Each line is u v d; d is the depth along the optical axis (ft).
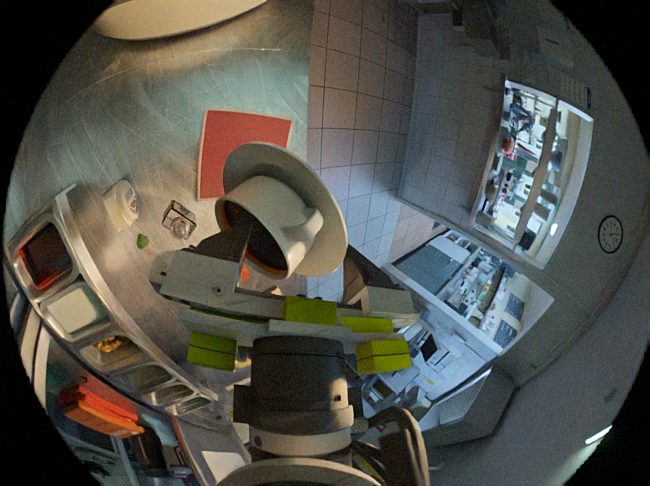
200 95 0.655
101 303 0.503
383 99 4.652
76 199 0.408
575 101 1.232
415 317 0.517
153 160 0.672
